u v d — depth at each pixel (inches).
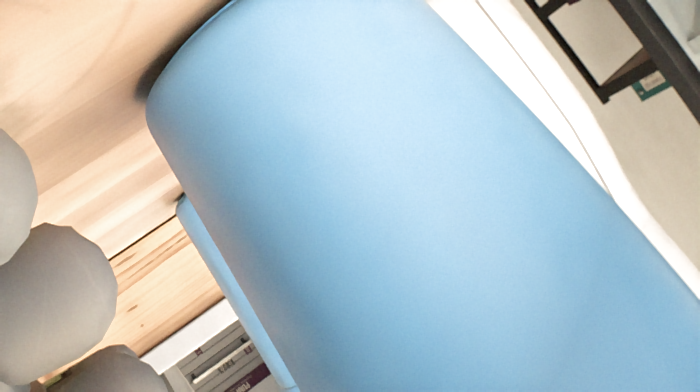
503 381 3.72
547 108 9.09
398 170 4.06
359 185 4.08
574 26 93.20
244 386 336.20
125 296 35.12
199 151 4.66
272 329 4.92
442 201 4.00
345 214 4.09
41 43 3.50
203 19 4.76
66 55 3.84
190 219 12.61
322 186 4.15
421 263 3.93
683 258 9.04
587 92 97.23
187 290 35.43
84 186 7.11
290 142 4.24
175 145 4.88
